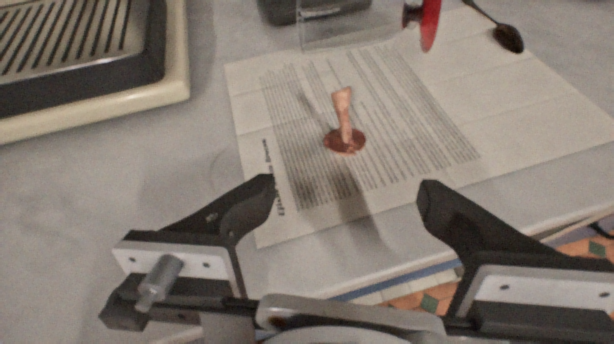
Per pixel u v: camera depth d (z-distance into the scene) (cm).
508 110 25.6
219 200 13.7
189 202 22.9
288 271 19.3
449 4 36.2
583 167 22.0
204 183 23.8
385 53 31.4
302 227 20.8
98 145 27.2
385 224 20.6
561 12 33.5
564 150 22.8
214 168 24.6
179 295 9.5
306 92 28.9
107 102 25.7
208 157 25.3
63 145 27.5
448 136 24.4
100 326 18.3
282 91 29.3
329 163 23.8
